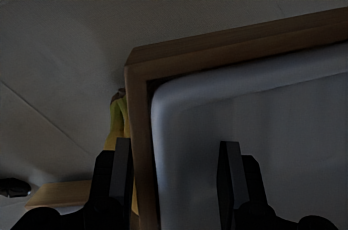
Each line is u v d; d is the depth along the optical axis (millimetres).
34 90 506
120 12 419
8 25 441
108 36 441
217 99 180
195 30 427
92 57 463
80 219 182
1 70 488
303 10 400
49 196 618
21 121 548
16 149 592
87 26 434
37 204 612
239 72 185
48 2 418
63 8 421
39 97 514
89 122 539
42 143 577
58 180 638
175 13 414
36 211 177
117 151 207
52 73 484
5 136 573
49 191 626
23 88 505
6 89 509
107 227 172
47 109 528
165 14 416
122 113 470
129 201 193
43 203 611
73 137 563
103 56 460
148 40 440
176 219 201
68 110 526
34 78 492
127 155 206
